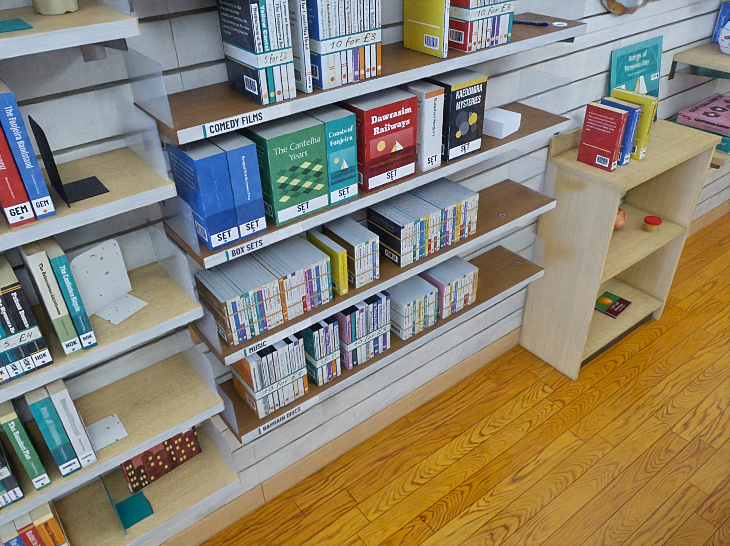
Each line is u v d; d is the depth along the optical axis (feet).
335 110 4.236
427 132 4.678
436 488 6.610
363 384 6.683
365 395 6.799
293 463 6.536
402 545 6.075
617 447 6.997
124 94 3.774
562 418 7.376
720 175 10.370
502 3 4.560
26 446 3.666
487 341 7.958
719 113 7.952
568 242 7.124
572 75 6.531
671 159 6.761
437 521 6.283
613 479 6.644
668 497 6.442
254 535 6.209
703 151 7.100
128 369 4.696
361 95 4.487
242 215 3.967
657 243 7.662
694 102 8.571
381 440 7.173
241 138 3.857
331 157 4.208
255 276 4.476
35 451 3.731
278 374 4.893
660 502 6.395
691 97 8.448
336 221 5.119
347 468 6.858
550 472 6.741
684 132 7.388
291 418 6.240
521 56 5.890
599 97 7.039
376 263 5.028
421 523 6.270
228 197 3.841
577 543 6.043
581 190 6.708
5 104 2.807
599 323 8.283
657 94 7.554
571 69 6.473
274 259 4.659
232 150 3.711
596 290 7.059
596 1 6.225
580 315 7.390
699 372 7.957
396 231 5.099
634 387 7.767
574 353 7.705
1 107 2.803
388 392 7.057
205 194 3.731
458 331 7.408
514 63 5.873
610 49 6.750
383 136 4.418
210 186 3.727
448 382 7.767
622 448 6.983
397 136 4.503
